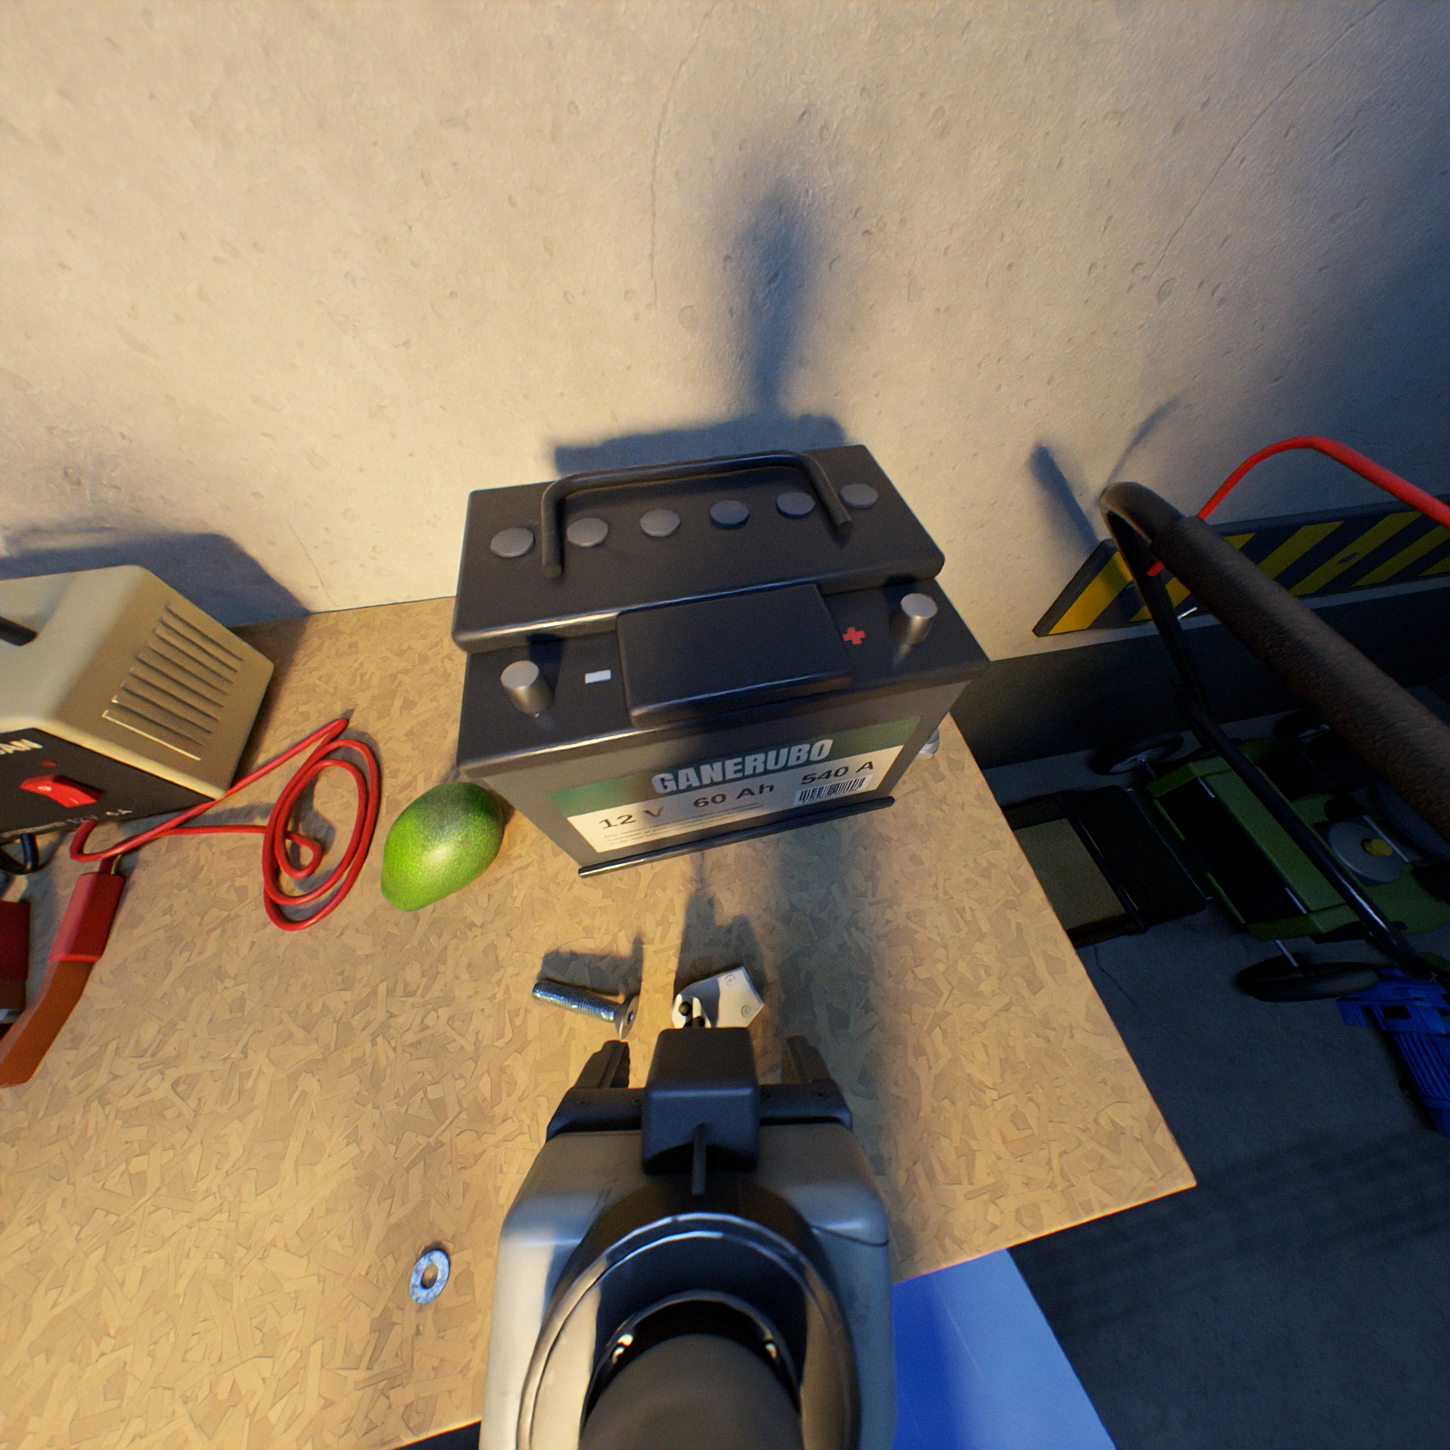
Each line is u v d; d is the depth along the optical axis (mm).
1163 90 287
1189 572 289
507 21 224
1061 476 517
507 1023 285
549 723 197
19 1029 266
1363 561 759
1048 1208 245
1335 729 238
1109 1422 718
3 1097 264
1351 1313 781
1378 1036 991
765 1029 285
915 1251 236
